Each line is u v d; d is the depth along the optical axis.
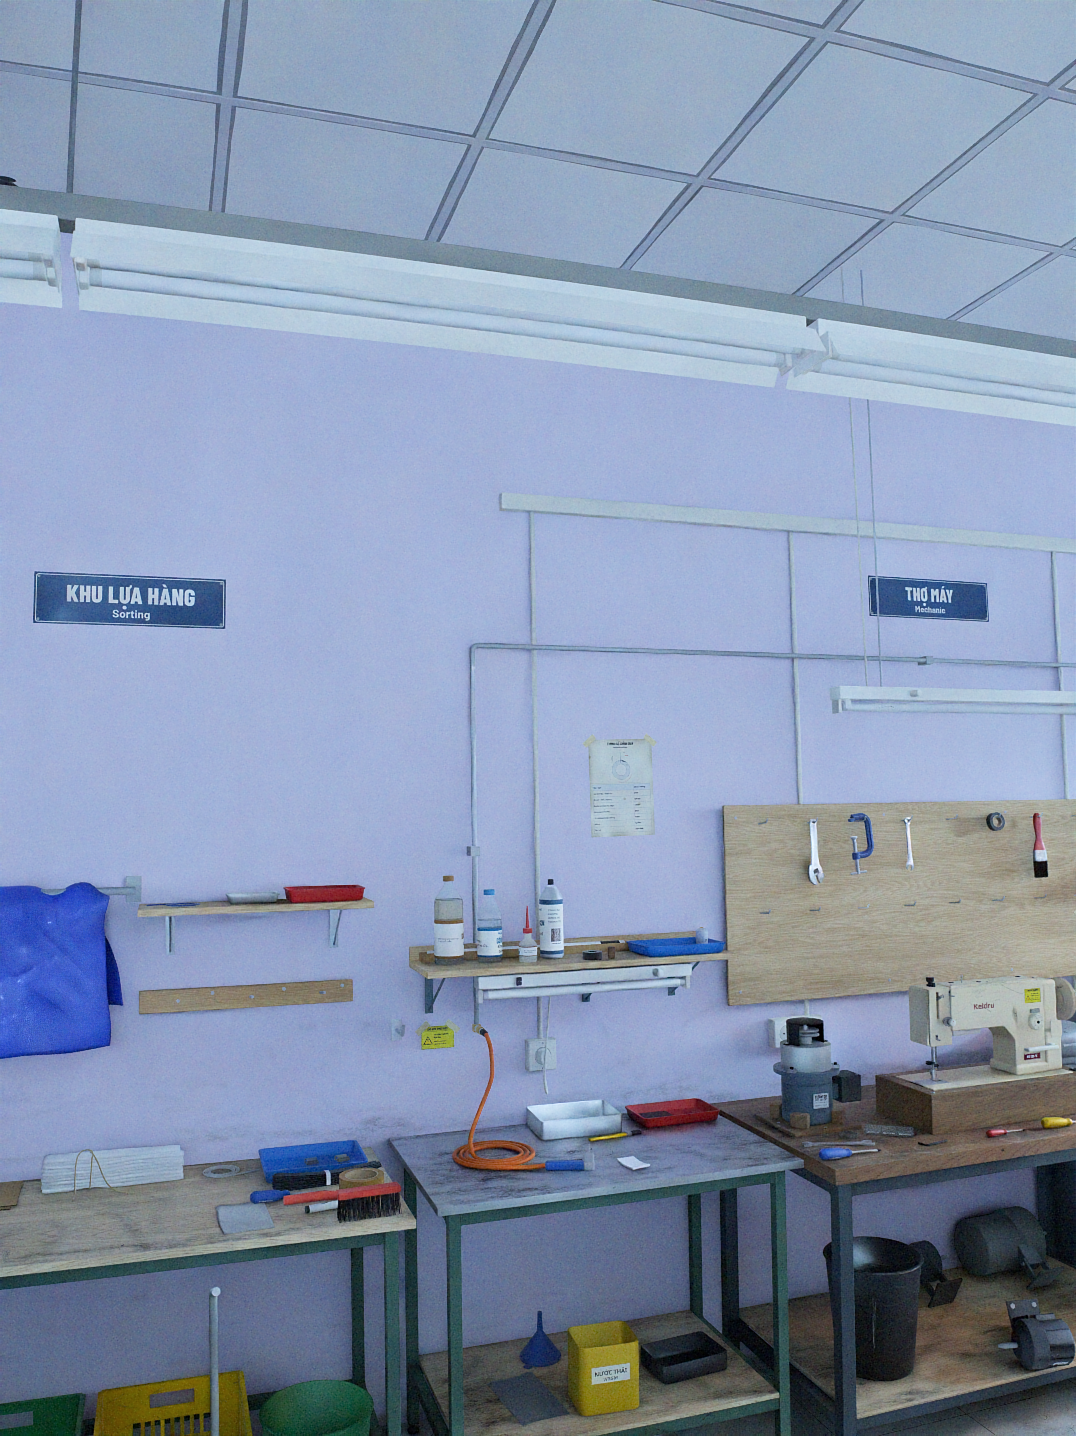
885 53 2.386
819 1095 3.135
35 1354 2.801
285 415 3.209
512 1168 2.826
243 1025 3.033
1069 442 4.119
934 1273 3.447
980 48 2.372
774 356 1.944
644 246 3.238
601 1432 2.673
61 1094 2.876
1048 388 2.069
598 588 3.470
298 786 3.134
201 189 2.894
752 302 1.896
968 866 3.773
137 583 3.042
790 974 3.527
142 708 3.021
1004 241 3.213
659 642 3.520
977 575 3.931
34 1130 2.848
